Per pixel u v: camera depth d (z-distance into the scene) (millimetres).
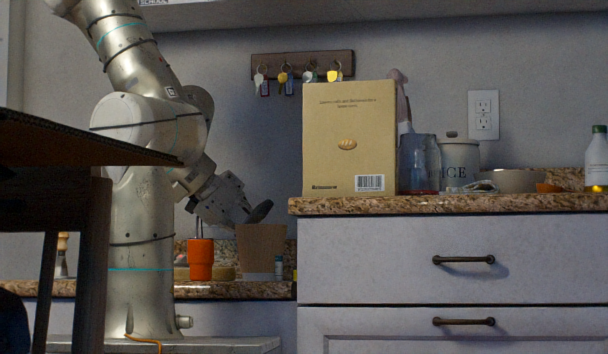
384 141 2396
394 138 2390
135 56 2278
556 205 2218
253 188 3046
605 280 2200
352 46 3009
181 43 3123
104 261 1147
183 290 2416
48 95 3208
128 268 2261
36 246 3186
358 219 2325
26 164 1131
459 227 2275
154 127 2168
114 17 2306
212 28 3086
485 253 2259
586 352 2206
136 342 2066
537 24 2897
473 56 2931
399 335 2289
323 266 2335
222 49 3094
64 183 1167
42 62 3220
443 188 2706
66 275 2849
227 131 3074
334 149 2427
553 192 2381
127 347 2030
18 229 1184
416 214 2318
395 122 2395
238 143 3065
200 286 2410
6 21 3147
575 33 2873
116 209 2162
